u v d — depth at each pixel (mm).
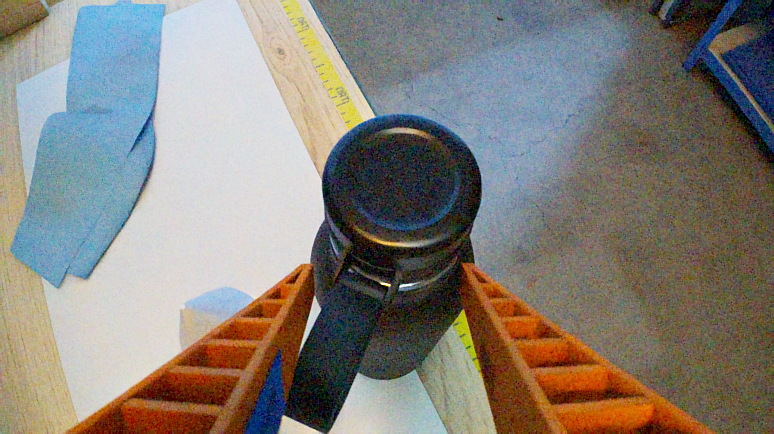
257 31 501
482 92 1522
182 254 406
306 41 496
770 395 1172
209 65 482
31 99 465
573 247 1335
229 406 77
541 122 1487
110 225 404
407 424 360
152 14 504
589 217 1371
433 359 381
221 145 447
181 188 429
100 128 412
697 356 1220
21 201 422
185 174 435
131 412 75
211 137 450
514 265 1312
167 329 382
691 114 1524
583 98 1528
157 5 512
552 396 89
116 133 416
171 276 399
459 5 1663
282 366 113
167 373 88
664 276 1307
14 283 391
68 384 360
